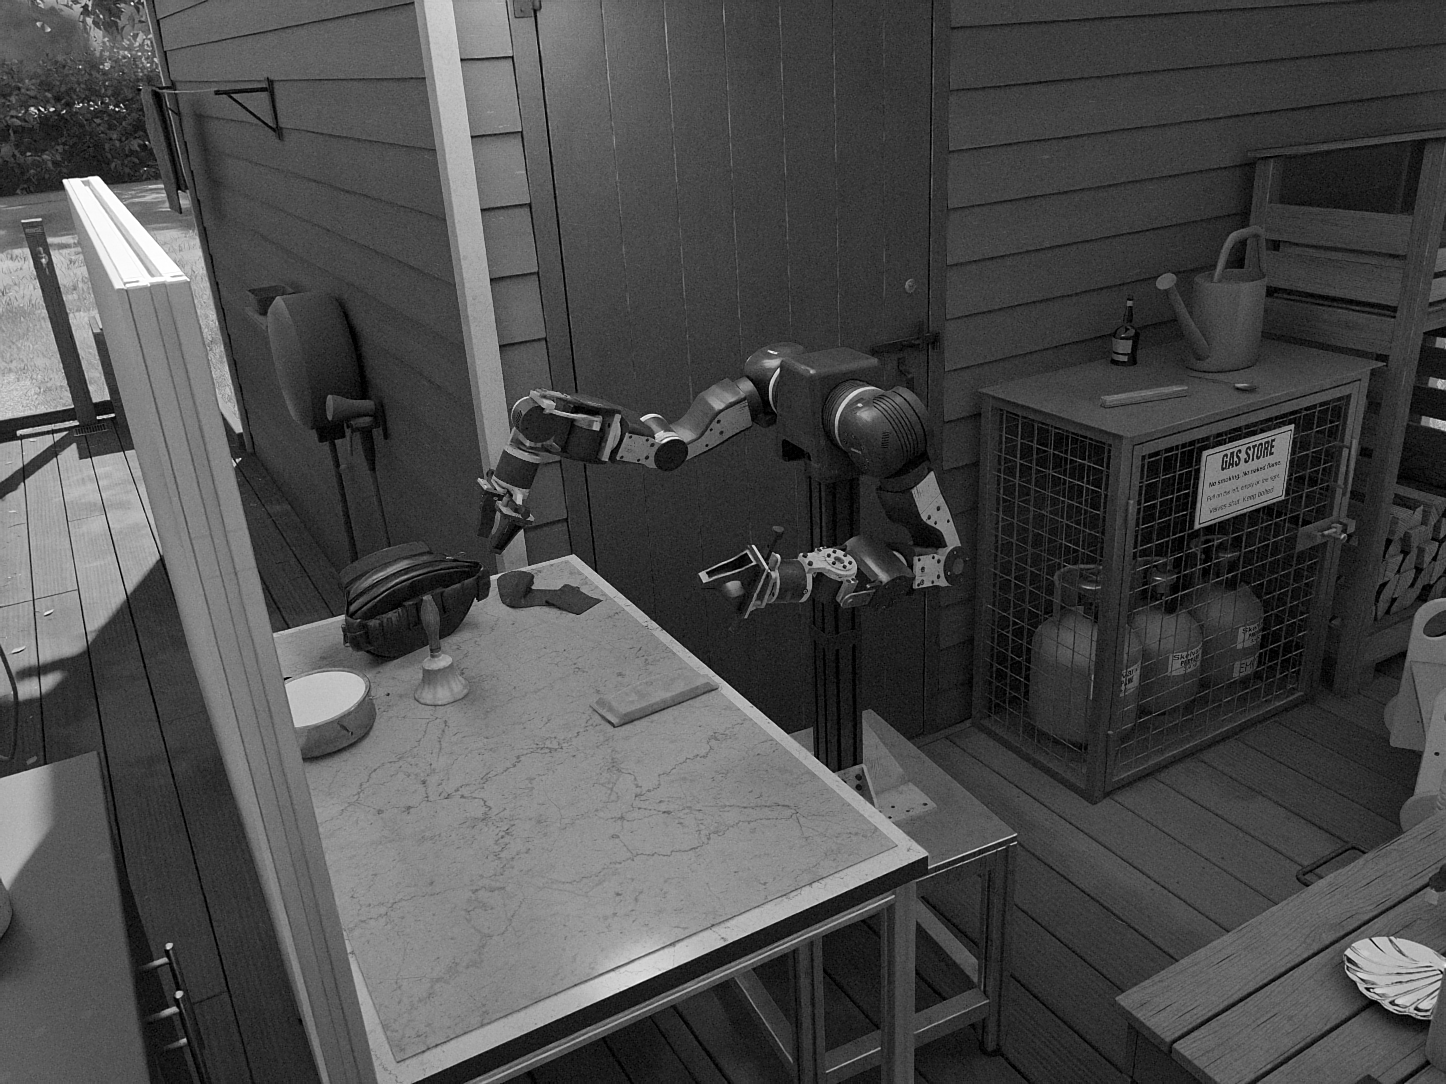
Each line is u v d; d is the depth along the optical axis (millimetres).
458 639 1932
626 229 2165
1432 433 3366
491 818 1475
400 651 1880
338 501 3834
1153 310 2942
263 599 889
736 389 1811
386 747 1642
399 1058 1130
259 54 3191
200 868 2692
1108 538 2462
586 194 2106
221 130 4080
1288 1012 1553
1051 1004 2173
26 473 5485
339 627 1999
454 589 1890
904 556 1628
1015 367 2773
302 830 966
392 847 1433
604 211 2133
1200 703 3076
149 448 1001
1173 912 2376
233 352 5320
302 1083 2107
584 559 2345
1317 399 2644
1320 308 2858
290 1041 2199
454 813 1489
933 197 2490
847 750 1934
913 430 1559
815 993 1815
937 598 2881
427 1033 1157
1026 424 2849
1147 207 2819
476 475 2352
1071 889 2457
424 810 1499
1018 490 2904
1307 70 2949
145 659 3669
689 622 2526
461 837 1443
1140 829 2623
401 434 2820
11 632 3907
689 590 2499
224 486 848
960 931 2373
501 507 1648
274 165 3373
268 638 900
